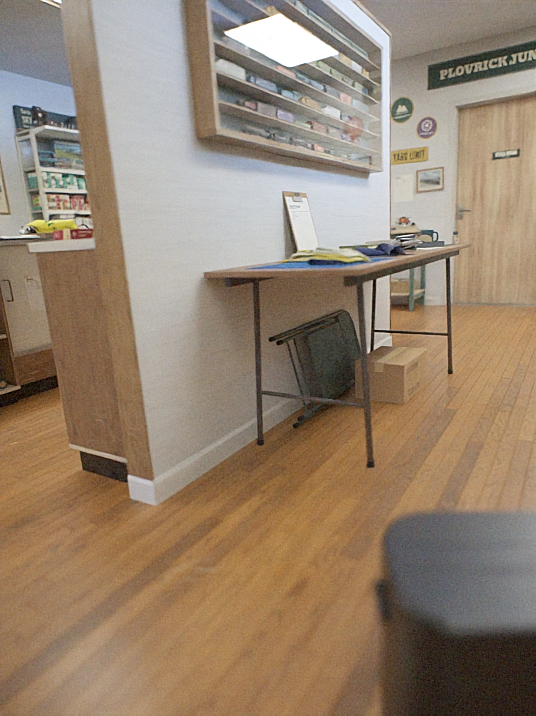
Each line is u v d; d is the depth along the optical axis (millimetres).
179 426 1761
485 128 5042
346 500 1632
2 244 2797
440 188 5290
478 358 3258
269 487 1749
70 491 1811
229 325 1969
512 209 5090
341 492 1684
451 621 569
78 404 1878
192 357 1792
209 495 1720
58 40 4227
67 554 1437
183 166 1674
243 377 2083
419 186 5407
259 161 2058
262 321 2176
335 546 1396
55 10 3696
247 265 2043
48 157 5045
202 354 1839
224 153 1856
